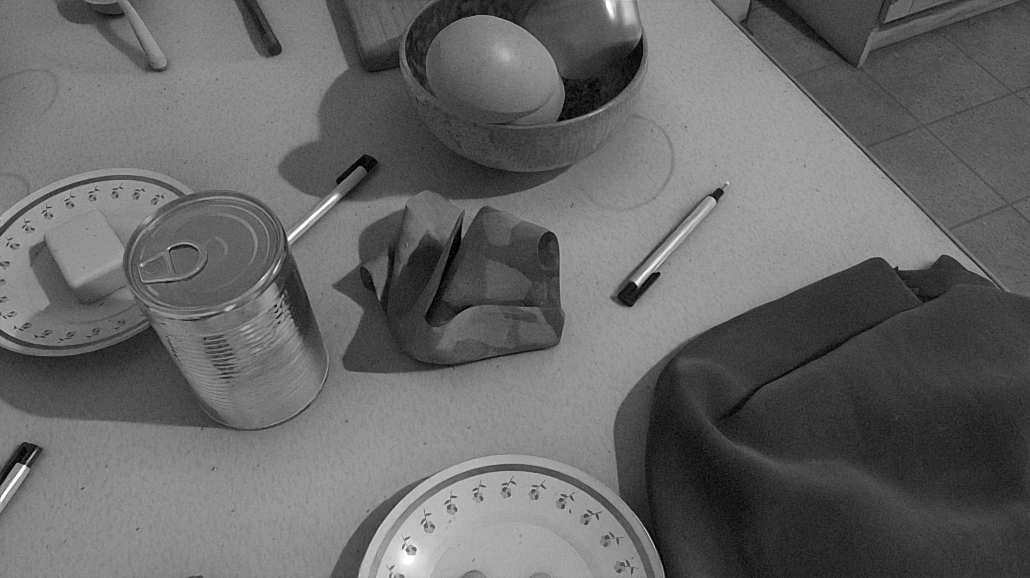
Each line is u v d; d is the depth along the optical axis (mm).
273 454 446
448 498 417
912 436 422
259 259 388
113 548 417
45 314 495
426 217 516
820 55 1799
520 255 433
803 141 580
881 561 384
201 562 413
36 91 622
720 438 409
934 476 418
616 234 533
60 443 452
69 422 459
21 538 421
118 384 473
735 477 400
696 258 521
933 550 386
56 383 474
